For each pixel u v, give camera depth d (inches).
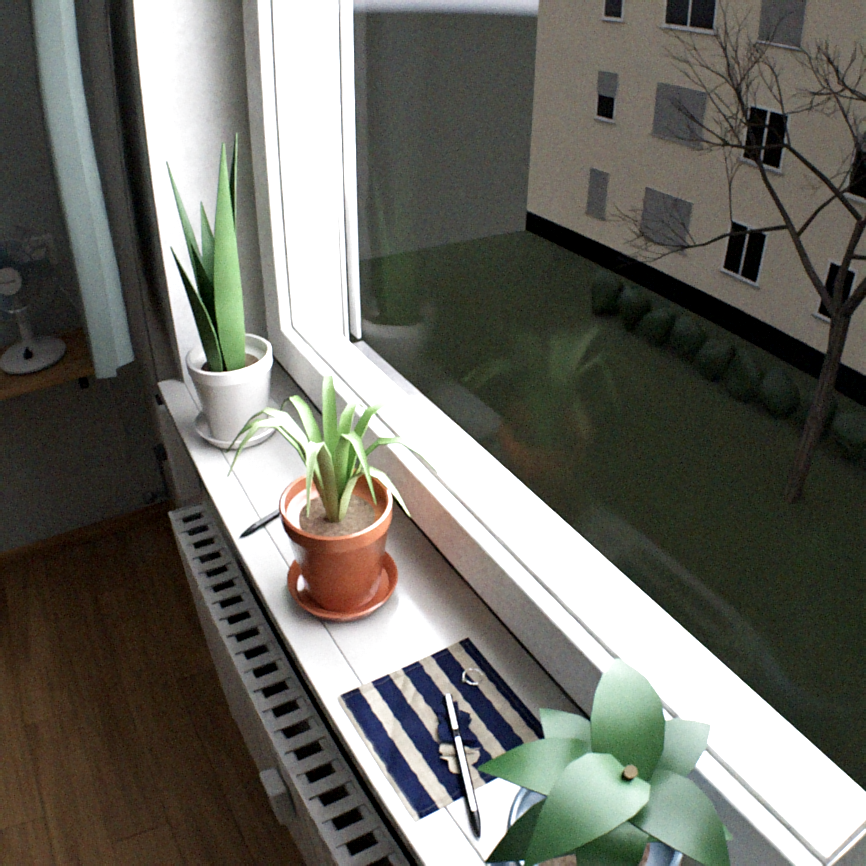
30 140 58.41
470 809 21.66
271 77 34.94
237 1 35.64
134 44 34.87
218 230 33.40
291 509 28.90
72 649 67.73
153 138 37.18
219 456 39.07
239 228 42.76
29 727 58.90
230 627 35.41
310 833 31.20
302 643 28.21
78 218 38.62
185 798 54.67
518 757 15.02
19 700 61.40
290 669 33.31
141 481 82.90
